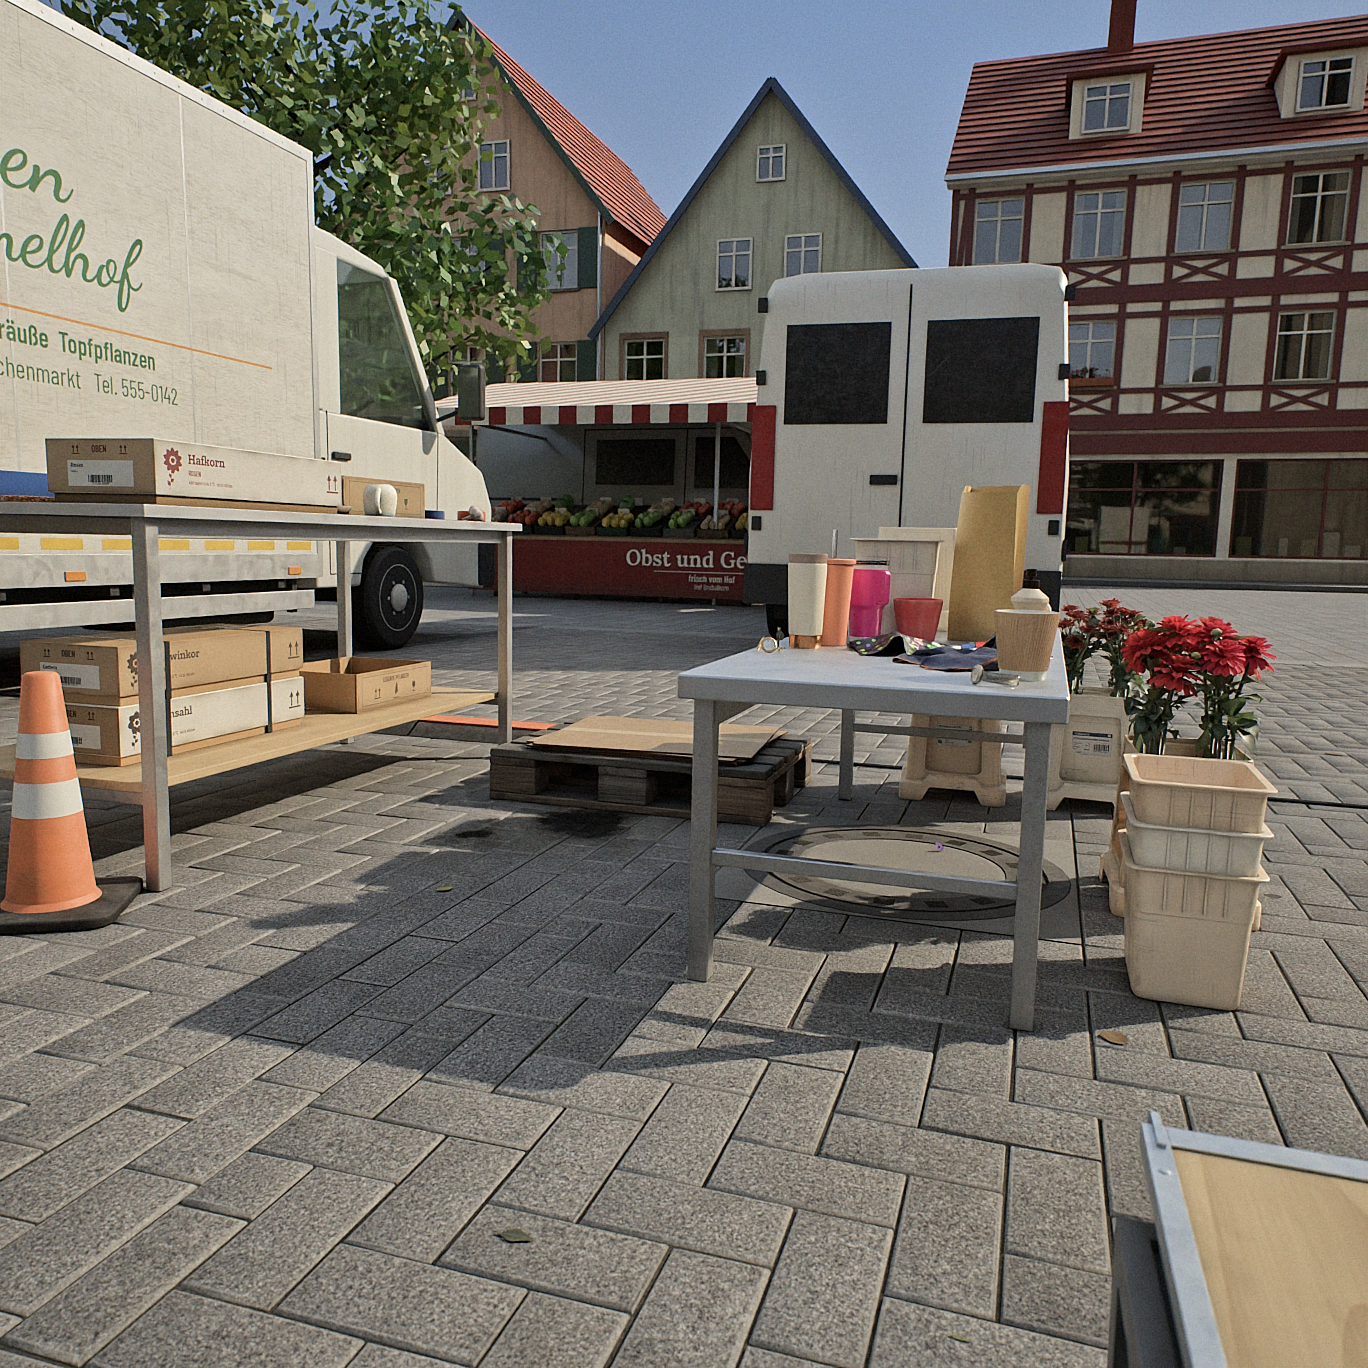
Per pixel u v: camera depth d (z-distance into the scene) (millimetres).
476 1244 1157
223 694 2670
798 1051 1605
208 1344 1014
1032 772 1644
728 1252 1154
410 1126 1392
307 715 3123
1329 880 2520
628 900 2270
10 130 4252
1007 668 1789
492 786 3103
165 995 1758
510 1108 1432
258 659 2782
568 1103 1446
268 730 2831
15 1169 1291
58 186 4457
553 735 3191
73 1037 1610
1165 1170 711
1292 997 1850
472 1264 1126
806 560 2227
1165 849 1769
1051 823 2974
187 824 2777
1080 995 1835
